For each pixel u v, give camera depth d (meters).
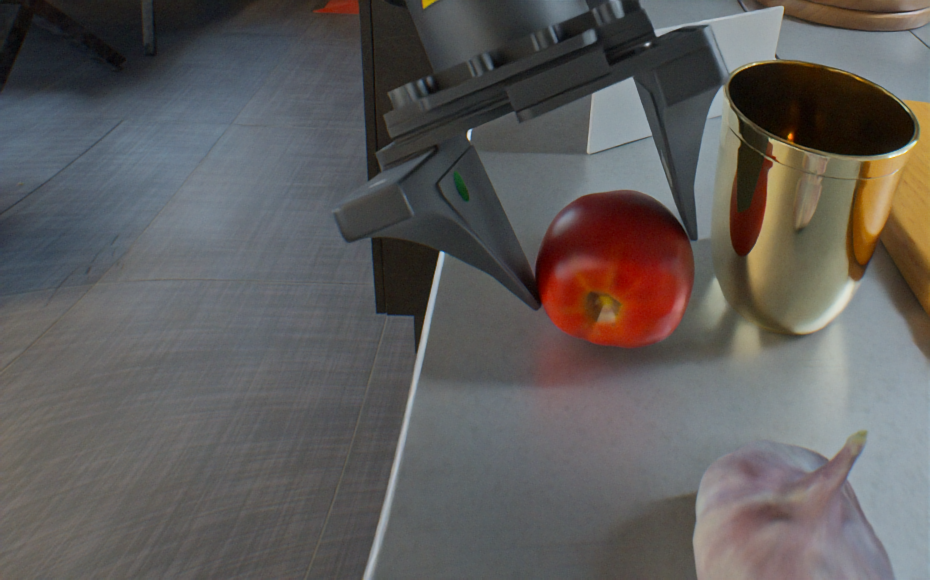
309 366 1.258
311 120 2.015
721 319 0.299
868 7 0.623
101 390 1.206
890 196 0.266
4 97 1.985
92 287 1.389
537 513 0.216
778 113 0.326
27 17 1.783
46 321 1.326
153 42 2.258
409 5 0.221
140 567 1.011
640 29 0.194
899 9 0.628
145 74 2.156
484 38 0.206
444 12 0.209
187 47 2.349
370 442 1.137
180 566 1.005
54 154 1.759
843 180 0.250
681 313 0.263
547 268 0.261
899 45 0.609
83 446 1.137
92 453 1.127
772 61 0.315
